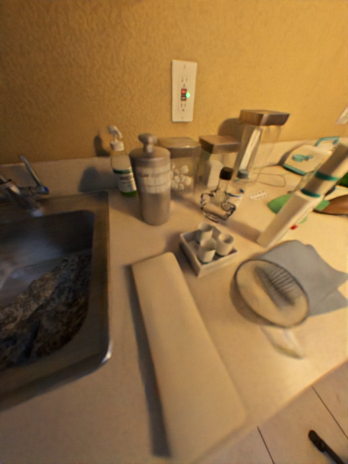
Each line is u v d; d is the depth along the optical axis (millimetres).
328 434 679
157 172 249
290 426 692
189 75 350
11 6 225
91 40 271
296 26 354
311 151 533
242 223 372
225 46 338
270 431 680
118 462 131
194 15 290
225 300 235
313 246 323
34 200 381
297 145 626
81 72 294
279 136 580
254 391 164
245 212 407
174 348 172
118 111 358
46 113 320
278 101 475
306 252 287
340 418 713
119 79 319
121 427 144
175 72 337
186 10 282
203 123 446
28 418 147
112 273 263
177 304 207
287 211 244
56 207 394
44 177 393
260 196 465
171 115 402
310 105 525
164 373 157
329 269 270
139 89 342
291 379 172
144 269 246
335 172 185
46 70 278
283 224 258
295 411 725
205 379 155
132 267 248
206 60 344
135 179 270
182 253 299
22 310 355
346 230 365
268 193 487
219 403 143
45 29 248
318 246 323
